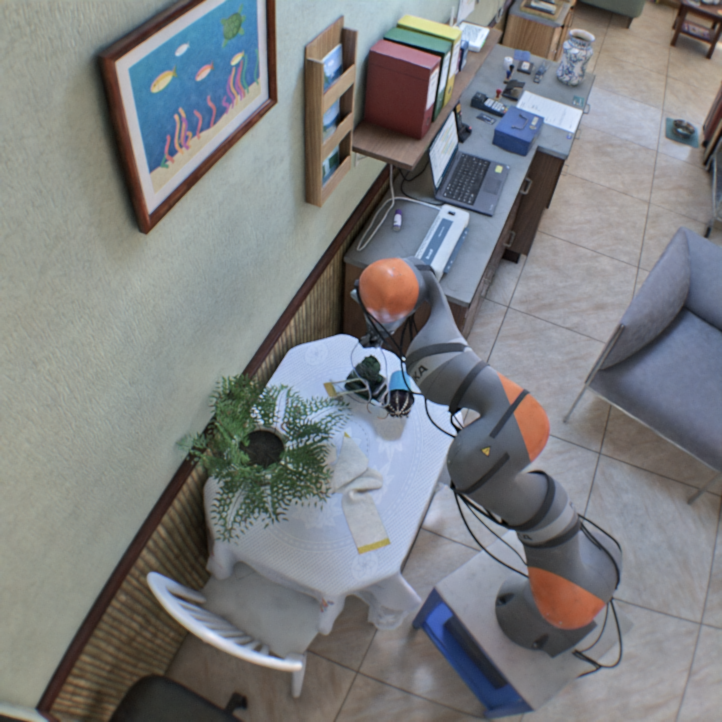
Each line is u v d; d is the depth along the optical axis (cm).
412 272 132.8
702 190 391.2
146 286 110.5
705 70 510.8
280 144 143.7
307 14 131.4
